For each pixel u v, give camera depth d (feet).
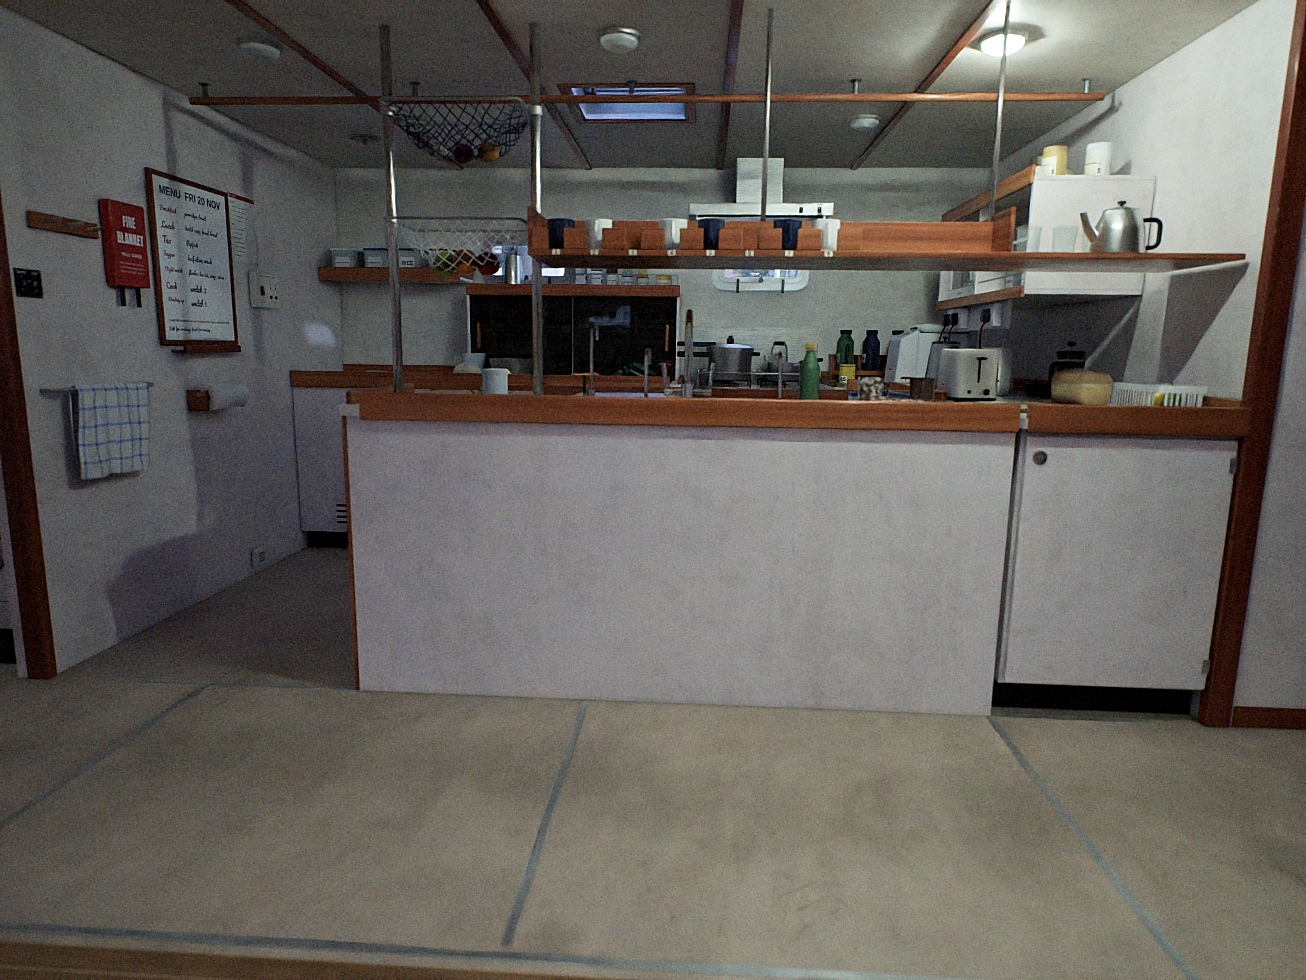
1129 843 5.916
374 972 4.606
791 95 9.651
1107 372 9.872
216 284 11.239
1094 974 4.664
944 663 7.890
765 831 6.001
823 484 7.670
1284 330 7.128
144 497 9.949
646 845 5.813
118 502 9.505
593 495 7.831
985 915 5.140
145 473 9.957
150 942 4.812
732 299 14.756
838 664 7.961
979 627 7.807
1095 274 9.106
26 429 8.136
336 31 8.327
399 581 8.107
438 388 9.791
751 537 7.801
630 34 8.164
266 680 8.554
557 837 5.894
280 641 9.673
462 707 7.982
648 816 6.173
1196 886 5.448
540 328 8.554
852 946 4.857
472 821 6.077
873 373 14.284
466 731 7.488
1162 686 7.787
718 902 5.226
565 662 8.140
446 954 4.744
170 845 5.739
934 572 7.745
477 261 8.346
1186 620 7.665
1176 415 7.289
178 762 6.868
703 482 7.741
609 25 8.074
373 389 8.464
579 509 7.863
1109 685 7.819
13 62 7.922
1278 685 7.704
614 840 5.867
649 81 9.762
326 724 7.588
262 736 7.340
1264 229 7.169
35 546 8.282
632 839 5.882
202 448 11.089
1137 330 9.216
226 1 7.534
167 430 10.350
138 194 9.716
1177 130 8.528
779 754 7.143
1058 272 9.128
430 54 8.952
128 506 9.673
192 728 7.474
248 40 8.506
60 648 8.687
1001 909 5.197
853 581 7.810
